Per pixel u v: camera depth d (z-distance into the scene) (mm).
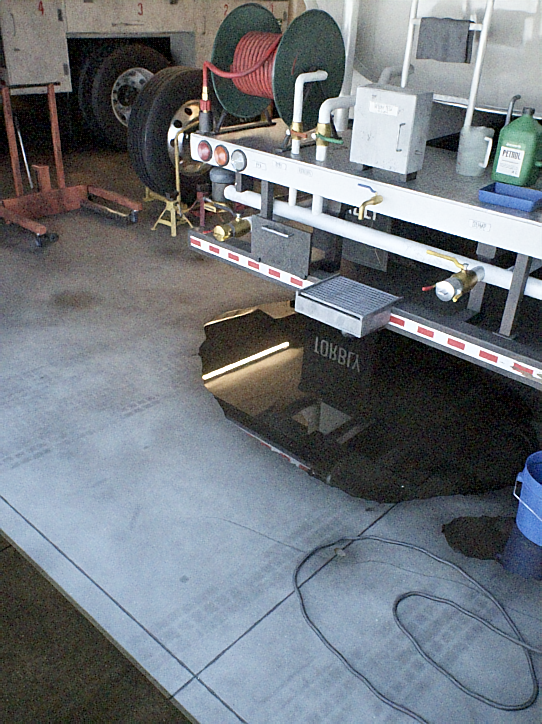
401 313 2892
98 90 6972
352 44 3506
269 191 3316
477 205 2607
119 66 6995
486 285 2872
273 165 3197
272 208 3377
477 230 2620
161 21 7094
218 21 7473
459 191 2765
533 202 2523
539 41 3043
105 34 7307
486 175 3003
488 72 3246
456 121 3822
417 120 2719
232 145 3333
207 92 3407
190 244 3677
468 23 2954
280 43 3023
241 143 3346
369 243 3080
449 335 2768
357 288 3038
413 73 3504
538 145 2780
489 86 3270
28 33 6392
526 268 2568
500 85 3234
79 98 7236
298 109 3116
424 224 2766
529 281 2643
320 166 3025
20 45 6392
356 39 3661
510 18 3086
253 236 3299
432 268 4772
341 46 3326
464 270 2645
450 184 2852
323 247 4589
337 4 3665
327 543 2468
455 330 2745
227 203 3629
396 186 2795
